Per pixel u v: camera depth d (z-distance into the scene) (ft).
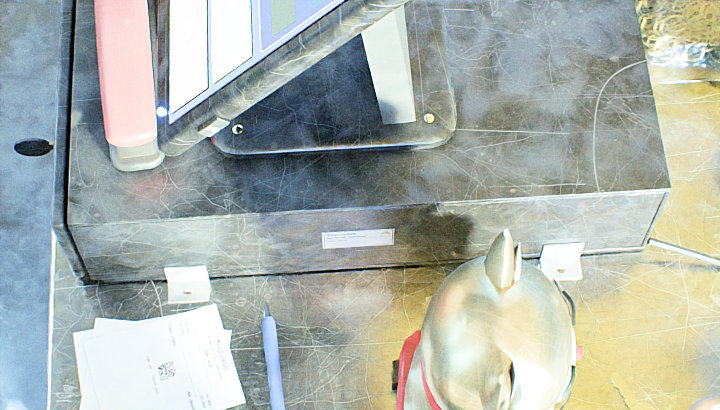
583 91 3.076
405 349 3.082
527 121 3.039
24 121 6.534
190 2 2.387
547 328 2.491
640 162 2.991
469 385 2.467
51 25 6.795
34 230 6.263
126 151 2.936
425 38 3.097
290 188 2.959
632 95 3.072
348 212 2.956
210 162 2.989
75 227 2.933
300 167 2.983
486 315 2.479
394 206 2.944
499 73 3.097
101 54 2.916
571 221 3.076
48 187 6.367
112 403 3.072
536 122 3.037
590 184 2.965
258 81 2.175
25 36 6.764
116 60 2.903
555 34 3.147
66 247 3.036
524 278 2.538
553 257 3.237
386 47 2.715
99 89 3.075
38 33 6.772
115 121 2.870
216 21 2.300
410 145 2.987
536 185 2.964
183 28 2.381
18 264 6.182
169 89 2.369
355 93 3.029
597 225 3.105
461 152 3.002
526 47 3.130
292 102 3.018
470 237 3.116
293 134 2.980
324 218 2.975
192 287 3.210
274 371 3.090
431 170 2.981
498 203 2.966
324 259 3.171
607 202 2.999
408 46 3.087
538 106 3.057
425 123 2.994
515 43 3.135
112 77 2.893
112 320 3.170
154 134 2.884
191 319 3.169
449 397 2.504
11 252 6.210
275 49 2.147
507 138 3.018
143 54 2.914
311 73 3.053
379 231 3.051
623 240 3.192
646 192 2.967
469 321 2.485
